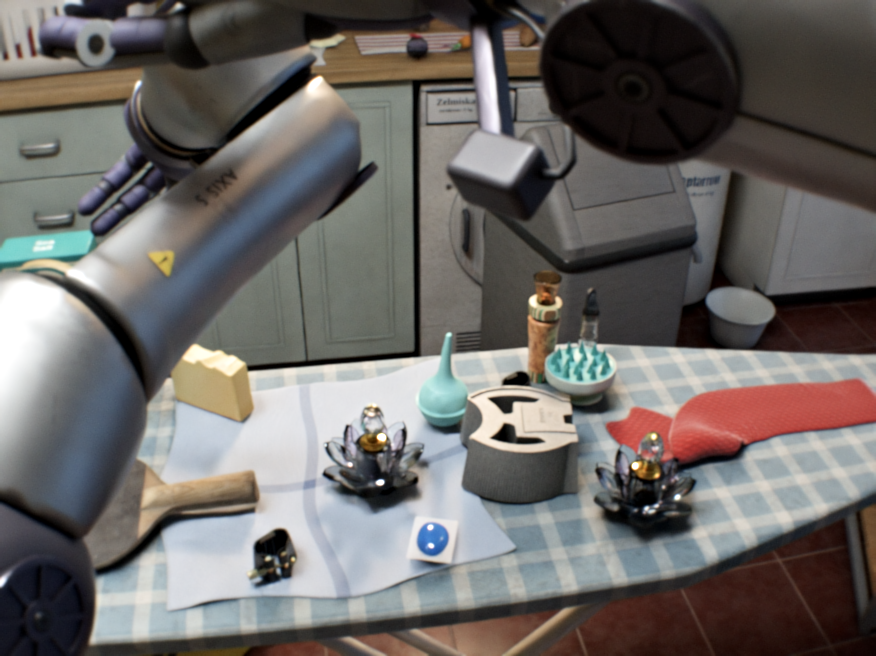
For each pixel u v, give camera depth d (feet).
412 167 6.980
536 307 3.001
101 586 2.293
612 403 3.078
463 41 6.792
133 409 0.956
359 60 6.599
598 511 2.614
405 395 3.091
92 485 0.891
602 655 5.441
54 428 0.860
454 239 7.313
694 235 6.122
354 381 3.159
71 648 0.824
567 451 2.610
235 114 1.360
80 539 0.894
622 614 5.735
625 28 0.556
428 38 7.191
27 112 6.117
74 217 6.640
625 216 5.881
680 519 2.584
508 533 2.533
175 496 2.490
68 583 0.825
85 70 6.431
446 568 2.411
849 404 3.054
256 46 0.981
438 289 7.651
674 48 0.551
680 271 6.253
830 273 8.952
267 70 1.350
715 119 0.580
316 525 2.539
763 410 3.025
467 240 7.185
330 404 3.042
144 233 1.054
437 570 2.403
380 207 7.115
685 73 0.562
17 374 0.860
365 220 7.153
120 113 6.278
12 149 6.240
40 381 0.867
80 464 0.877
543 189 0.806
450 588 2.348
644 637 5.563
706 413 3.006
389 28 0.959
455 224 7.235
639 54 0.562
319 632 2.258
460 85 6.695
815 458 2.821
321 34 0.982
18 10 6.013
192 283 1.080
